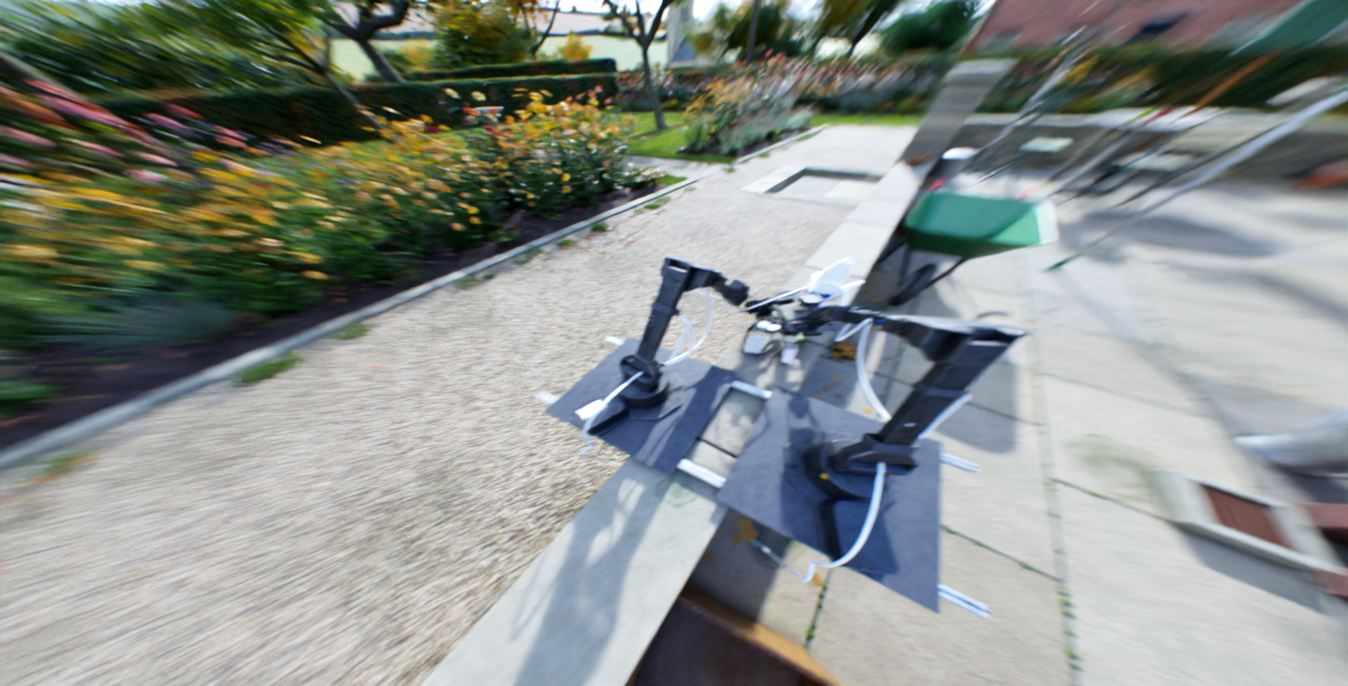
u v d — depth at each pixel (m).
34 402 1.225
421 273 1.954
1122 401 1.197
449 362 1.386
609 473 0.971
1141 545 0.847
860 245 1.250
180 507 0.940
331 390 1.283
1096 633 0.722
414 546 0.837
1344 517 0.799
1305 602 0.748
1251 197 2.745
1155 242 2.172
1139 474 0.988
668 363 0.537
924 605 0.400
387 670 0.661
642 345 0.529
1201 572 0.799
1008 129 3.349
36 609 0.764
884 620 0.752
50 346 1.427
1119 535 0.866
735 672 0.691
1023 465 1.024
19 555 0.857
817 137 5.398
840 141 5.037
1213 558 0.819
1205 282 1.780
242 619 0.734
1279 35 1.959
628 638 0.403
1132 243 2.174
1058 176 3.176
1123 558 0.827
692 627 0.749
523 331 1.537
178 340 1.446
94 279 1.436
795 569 0.834
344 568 0.805
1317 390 1.202
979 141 3.843
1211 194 2.837
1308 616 0.730
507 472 0.986
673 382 0.694
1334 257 1.933
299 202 1.376
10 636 0.727
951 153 3.314
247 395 1.280
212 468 1.035
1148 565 0.813
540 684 0.376
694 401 0.661
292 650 0.690
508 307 1.705
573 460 1.008
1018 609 0.758
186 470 1.033
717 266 1.973
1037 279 1.870
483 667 0.388
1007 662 0.693
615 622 0.416
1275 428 1.089
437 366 1.369
